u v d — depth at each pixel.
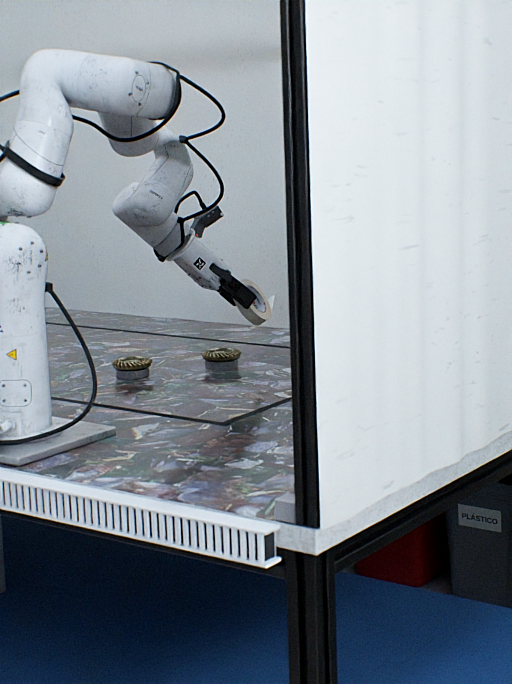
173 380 2.299
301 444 1.460
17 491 1.714
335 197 1.426
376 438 1.548
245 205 2.806
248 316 2.390
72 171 3.092
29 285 1.826
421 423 1.636
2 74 3.178
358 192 1.469
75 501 1.653
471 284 1.724
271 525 1.494
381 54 1.488
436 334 1.655
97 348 2.637
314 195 1.397
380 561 3.026
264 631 2.445
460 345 1.702
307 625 1.510
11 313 1.823
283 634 2.428
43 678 2.277
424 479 1.670
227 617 2.518
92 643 2.418
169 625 2.489
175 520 1.552
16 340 1.832
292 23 1.378
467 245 1.707
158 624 2.496
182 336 2.740
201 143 2.846
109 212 3.046
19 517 1.781
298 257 1.425
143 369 2.334
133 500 1.609
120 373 2.324
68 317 1.880
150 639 2.427
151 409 2.082
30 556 2.906
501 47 1.740
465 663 2.277
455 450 1.710
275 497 1.590
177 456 1.794
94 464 1.768
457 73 1.633
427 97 1.589
